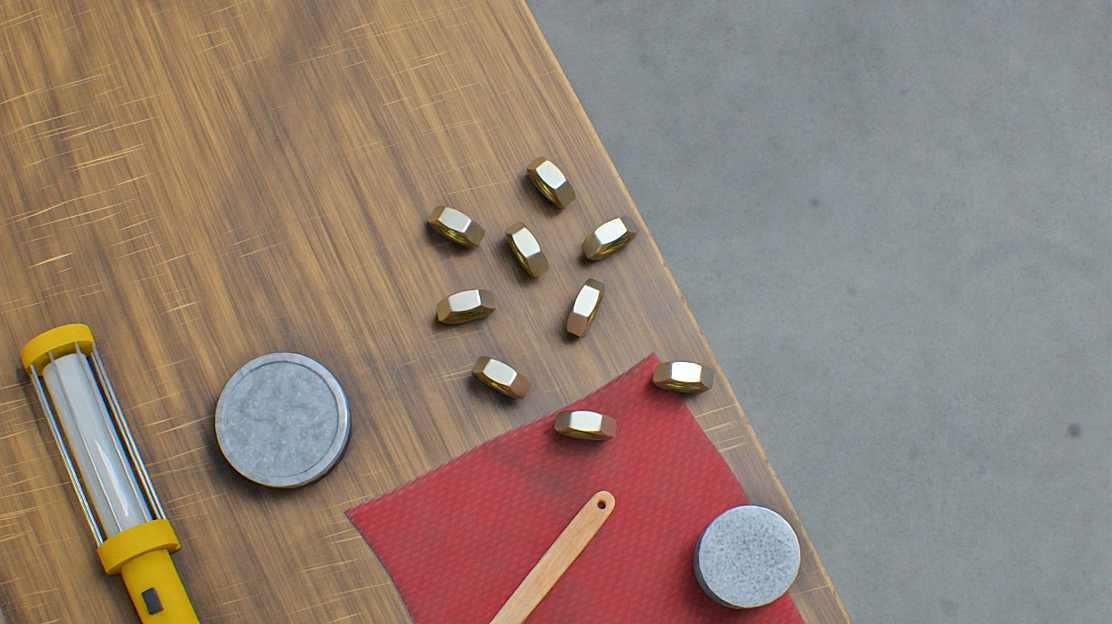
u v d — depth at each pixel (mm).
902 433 1961
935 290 2006
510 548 1062
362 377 1094
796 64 2087
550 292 1107
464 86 1147
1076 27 2099
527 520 1067
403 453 1080
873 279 2011
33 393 1094
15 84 1156
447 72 1150
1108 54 2088
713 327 1999
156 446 1084
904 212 2033
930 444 1957
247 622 1052
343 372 1095
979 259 2016
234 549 1065
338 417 1049
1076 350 1983
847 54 2090
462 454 1079
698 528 1063
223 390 1054
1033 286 2006
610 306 1104
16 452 1084
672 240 2028
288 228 1122
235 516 1071
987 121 2064
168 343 1102
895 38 2096
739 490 1069
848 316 2000
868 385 1977
